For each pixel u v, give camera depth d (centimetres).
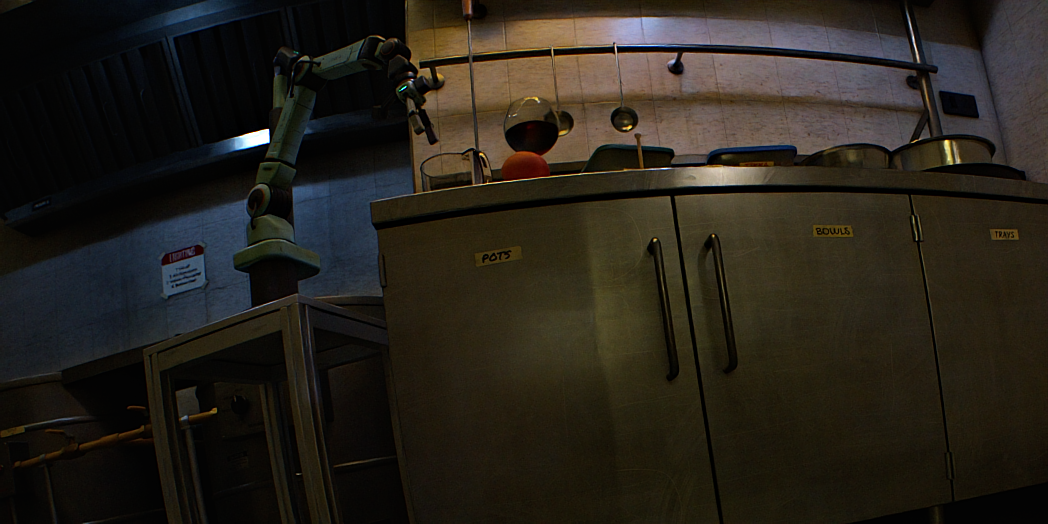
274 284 102.2
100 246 185.3
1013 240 114.0
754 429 102.4
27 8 91.4
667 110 157.9
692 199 95.5
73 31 125.0
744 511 103.2
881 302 106.8
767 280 100.5
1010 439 117.6
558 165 142.9
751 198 98.3
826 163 112.2
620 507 97.4
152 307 197.3
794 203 100.4
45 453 129.6
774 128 167.2
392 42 87.8
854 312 105.5
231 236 204.9
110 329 191.9
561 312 91.7
